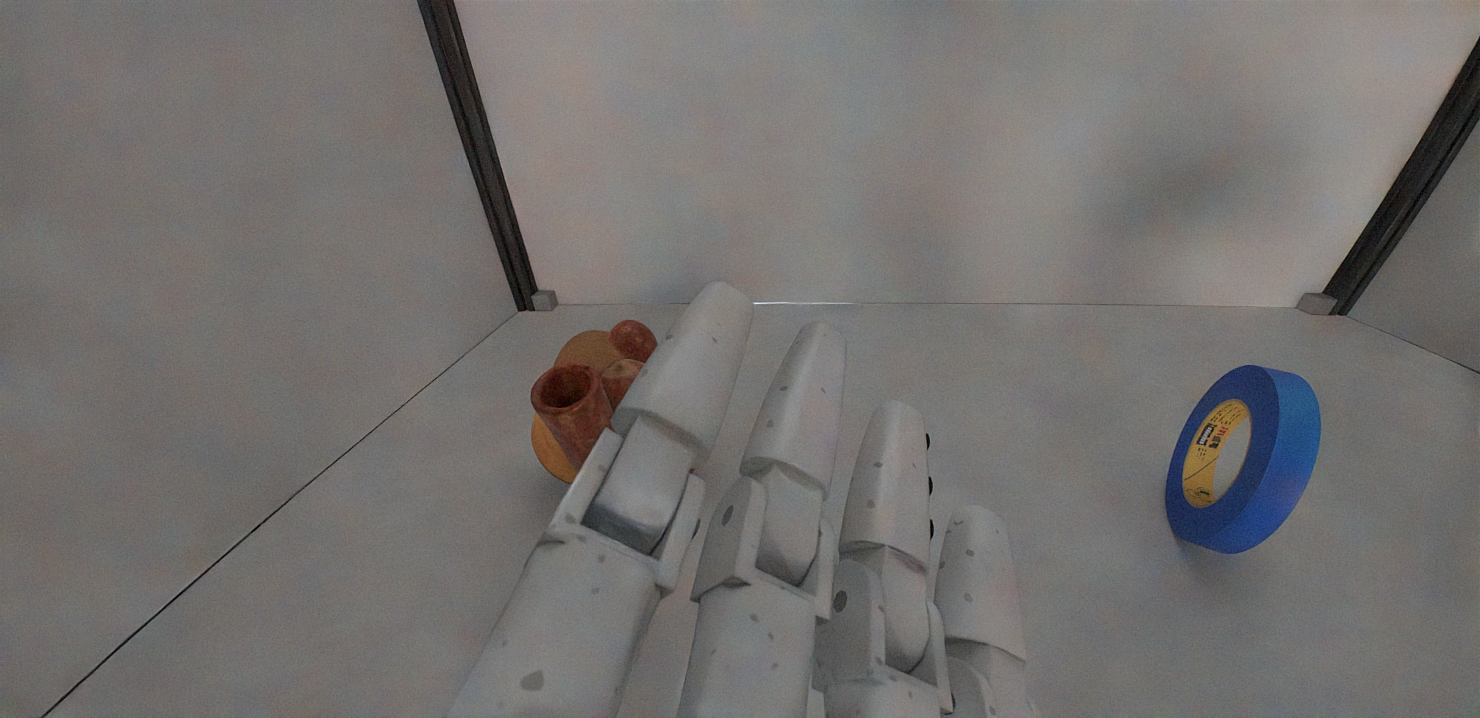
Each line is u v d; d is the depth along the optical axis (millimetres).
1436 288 507
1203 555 288
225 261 311
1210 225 583
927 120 541
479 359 564
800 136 561
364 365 430
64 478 232
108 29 240
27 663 215
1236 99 499
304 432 372
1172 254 609
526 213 639
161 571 276
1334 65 469
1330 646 233
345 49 397
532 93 551
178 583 285
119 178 252
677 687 234
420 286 500
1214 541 257
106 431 250
